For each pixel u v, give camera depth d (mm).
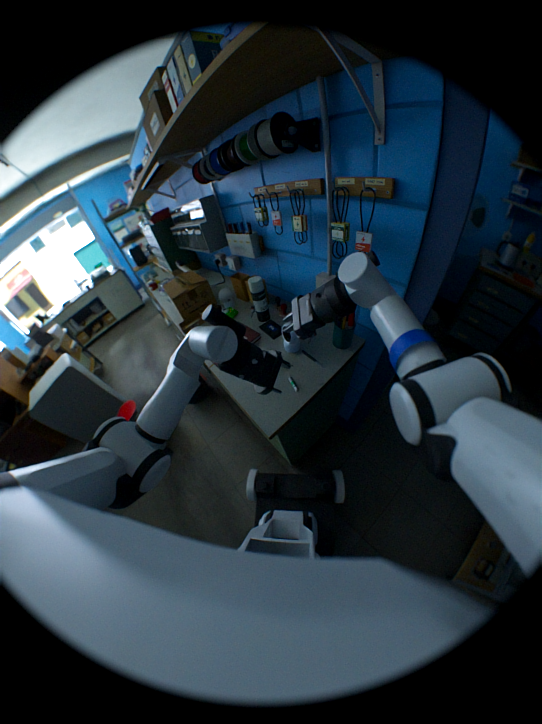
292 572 58
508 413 87
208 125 338
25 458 1219
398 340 229
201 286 879
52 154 868
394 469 1002
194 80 166
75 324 2661
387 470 1011
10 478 83
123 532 64
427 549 643
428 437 138
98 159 1450
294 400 544
